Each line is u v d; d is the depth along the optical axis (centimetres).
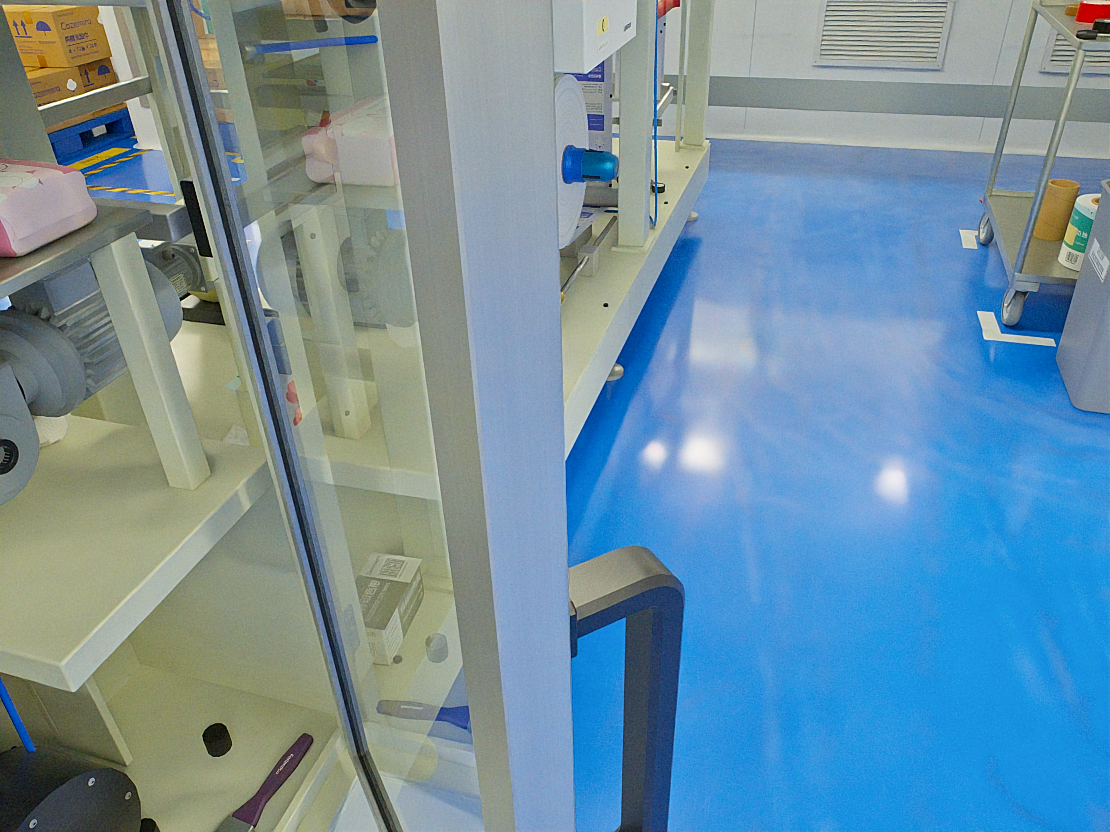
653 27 223.7
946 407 228.4
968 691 151.1
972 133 419.7
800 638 162.5
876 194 372.6
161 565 77.1
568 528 191.3
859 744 142.8
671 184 304.8
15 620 71.6
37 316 79.6
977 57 402.0
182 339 213.6
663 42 315.8
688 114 336.1
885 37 407.8
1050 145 231.1
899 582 174.2
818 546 183.9
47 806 83.7
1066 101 224.2
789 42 422.4
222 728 112.3
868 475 204.4
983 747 141.6
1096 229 223.3
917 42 405.2
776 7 415.9
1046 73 397.2
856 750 141.8
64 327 79.7
